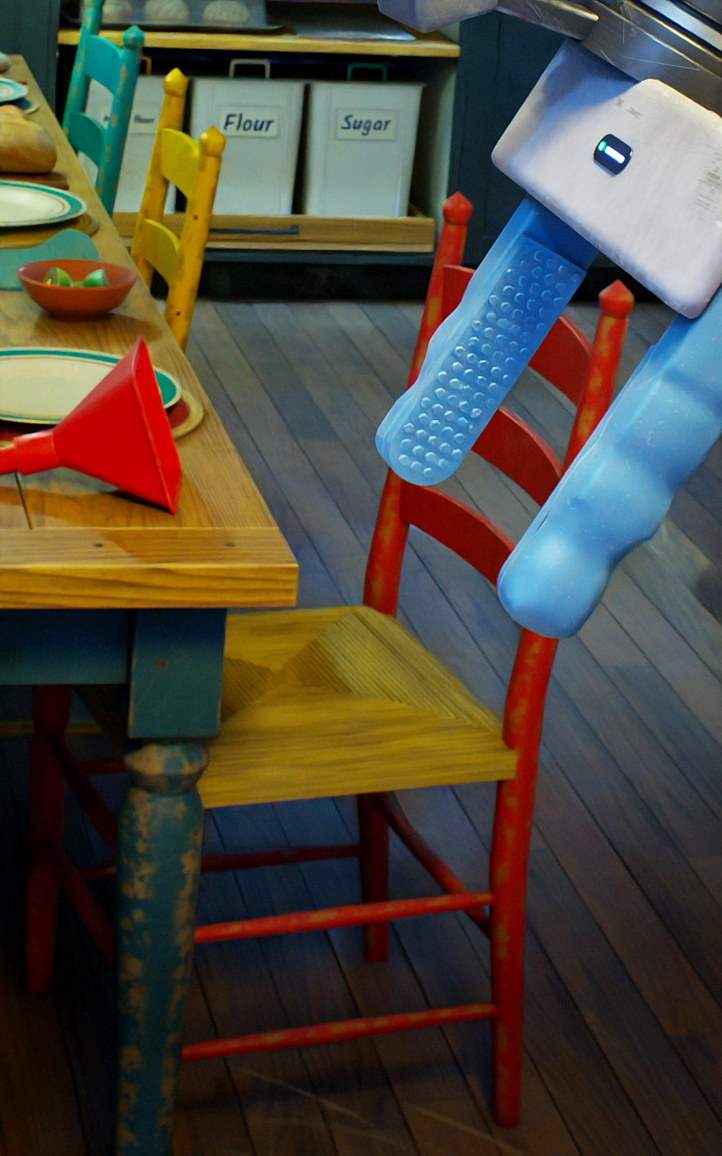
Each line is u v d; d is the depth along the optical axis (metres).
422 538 4.605
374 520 4.682
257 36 5.985
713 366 0.640
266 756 2.618
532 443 2.753
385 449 0.743
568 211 0.695
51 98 5.874
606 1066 2.931
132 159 6.042
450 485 4.896
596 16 0.708
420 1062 2.918
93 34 4.340
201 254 3.271
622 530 0.647
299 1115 2.798
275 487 4.824
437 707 2.739
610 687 4.004
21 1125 2.744
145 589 2.255
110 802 3.515
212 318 5.931
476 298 0.737
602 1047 2.971
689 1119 2.831
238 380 5.472
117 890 2.431
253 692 2.752
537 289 0.737
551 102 0.733
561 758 3.741
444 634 4.175
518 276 0.735
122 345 2.903
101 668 2.359
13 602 2.237
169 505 2.362
